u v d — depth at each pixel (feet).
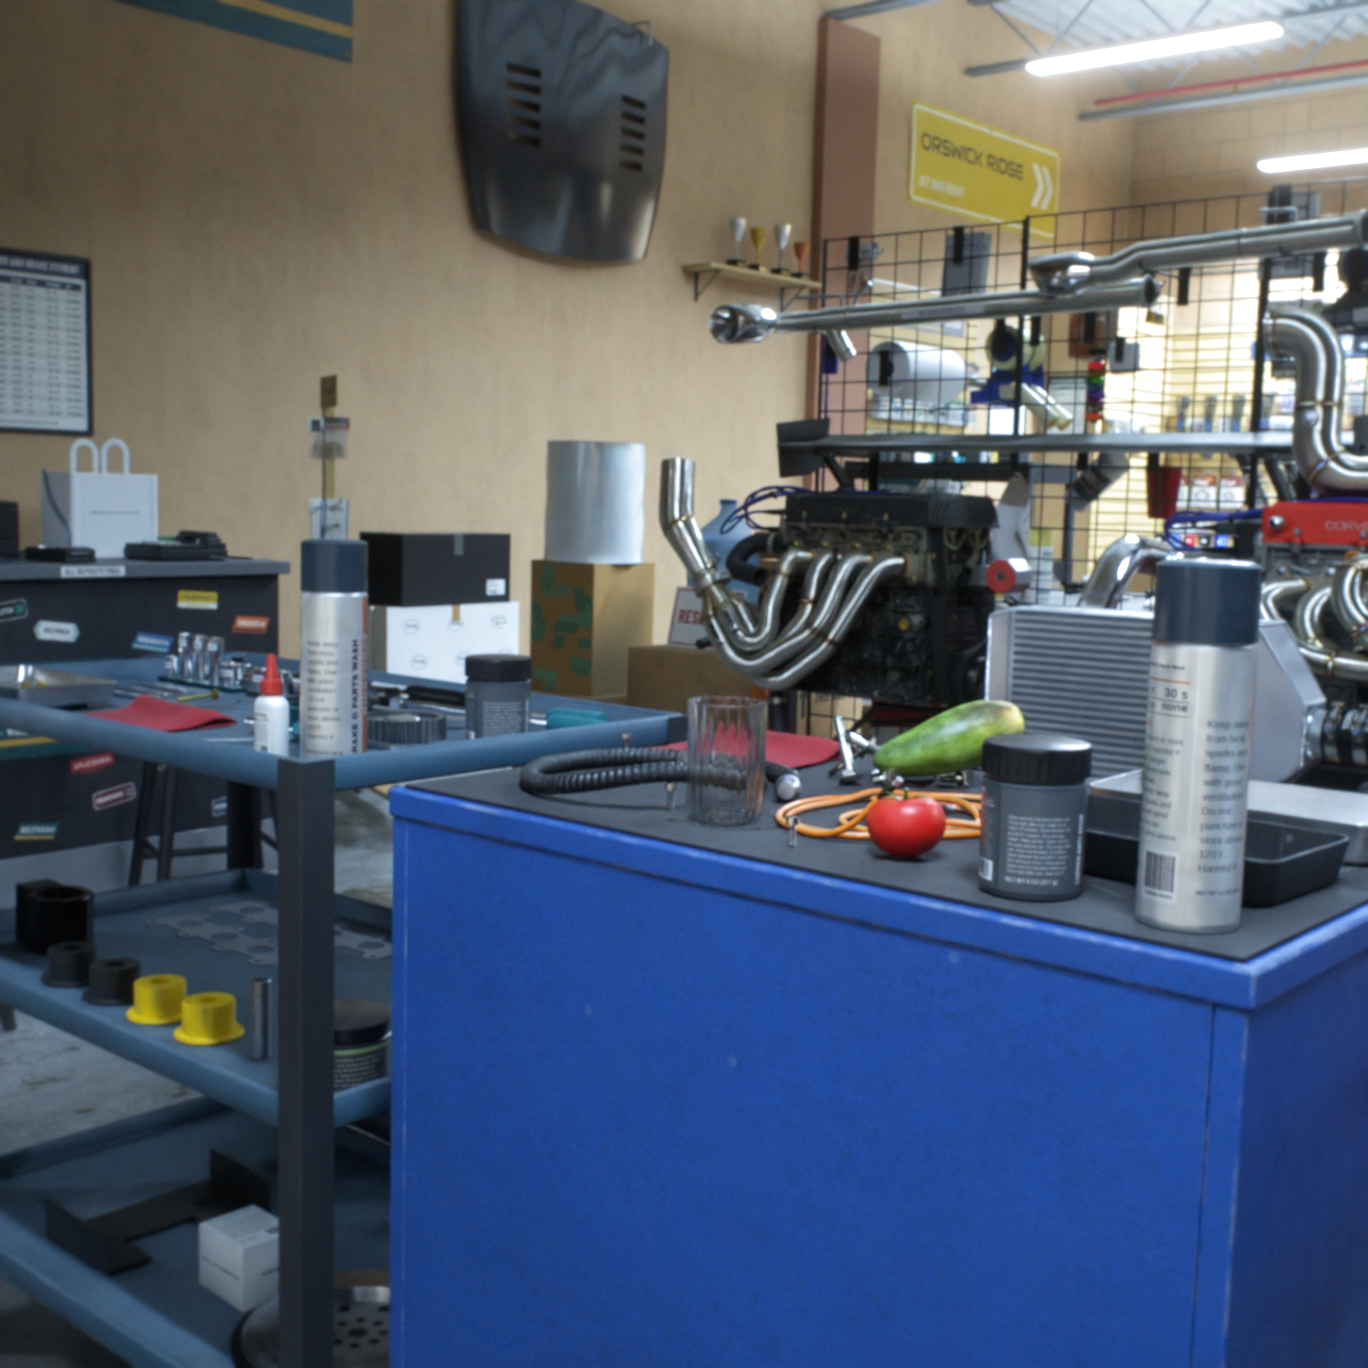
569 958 4.480
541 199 24.321
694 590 13.296
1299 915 3.616
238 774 5.307
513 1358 4.748
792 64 28.935
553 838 4.479
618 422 26.500
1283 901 3.742
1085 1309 3.517
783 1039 4.009
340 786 5.195
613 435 26.442
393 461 23.158
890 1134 3.820
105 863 13.137
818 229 29.666
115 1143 8.005
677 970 4.222
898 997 3.778
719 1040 4.145
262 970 6.990
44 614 12.549
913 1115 3.774
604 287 25.968
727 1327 4.195
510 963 4.638
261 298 21.294
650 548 27.363
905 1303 3.825
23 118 18.719
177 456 20.601
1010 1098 3.602
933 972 3.711
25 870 12.633
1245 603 3.359
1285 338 10.398
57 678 7.172
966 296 13.504
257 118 20.995
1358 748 8.562
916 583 12.559
